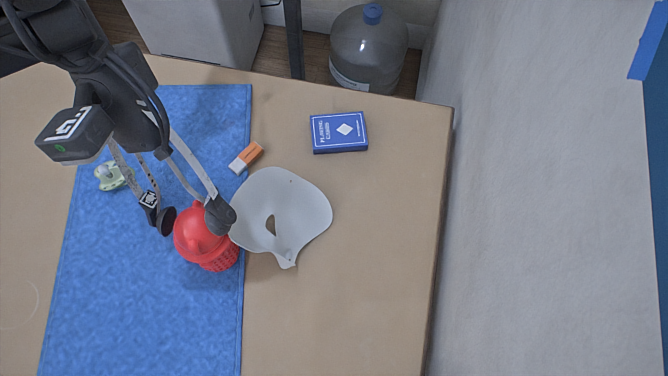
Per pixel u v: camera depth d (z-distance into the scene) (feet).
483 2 2.616
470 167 2.158
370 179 2.343
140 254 2.173
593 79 1.096
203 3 3.958
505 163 1.643
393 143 2.424
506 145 1.672
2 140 2.426
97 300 2.089
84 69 1.212
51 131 1.229
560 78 1.296
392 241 2.216
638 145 0.863
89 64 1.214
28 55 1.137
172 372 1.971
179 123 2.452
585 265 0.969
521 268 1.310
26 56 1.139
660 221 0.755
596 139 1.026
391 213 2.271
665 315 0.702
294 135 2.442
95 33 1.241
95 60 1.219
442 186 2.332
